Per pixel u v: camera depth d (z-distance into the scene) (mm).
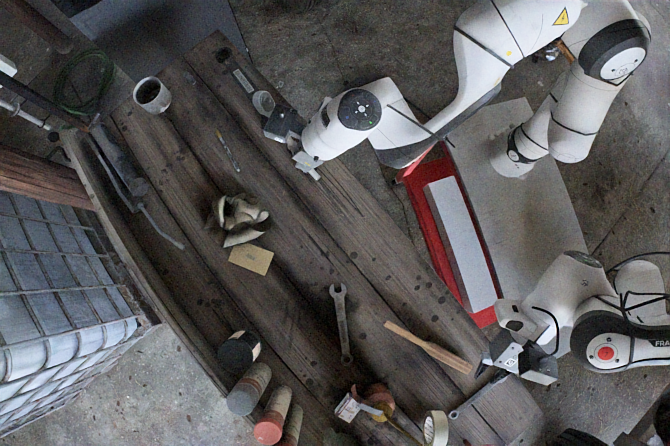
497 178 950
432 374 824
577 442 1234
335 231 871
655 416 1105
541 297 489
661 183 1777
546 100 677
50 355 871
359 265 860
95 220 1721
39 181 810
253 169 892
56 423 1580
